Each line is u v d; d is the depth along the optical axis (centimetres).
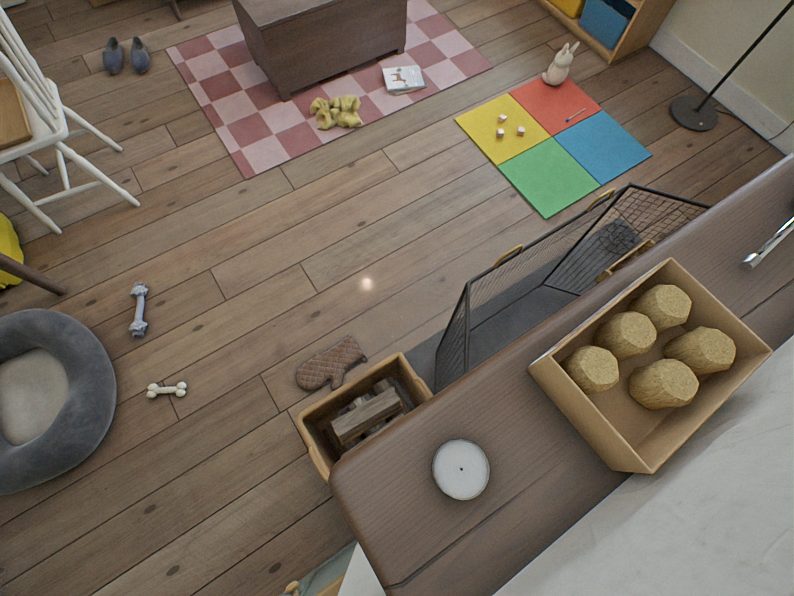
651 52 247.1
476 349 168.5
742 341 27.8
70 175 196.0
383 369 143.8
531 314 175.5
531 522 26.1
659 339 31.1
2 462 130.1
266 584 135.0
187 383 159.6
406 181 202.2
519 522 26.0
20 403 148.4
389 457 27.3
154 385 156.0
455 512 26.1
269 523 142.0
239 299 174.3
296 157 205.0
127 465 147.5
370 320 172.8
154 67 226.4
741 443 22.2
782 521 15.2
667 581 16.2
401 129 215.4
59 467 135.4
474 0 260.7
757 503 17.0
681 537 18.1
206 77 224.1
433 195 199.5
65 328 151.4
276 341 167.6
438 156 209.2
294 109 217.3
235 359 164.1
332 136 210.9
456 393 29.2
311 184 199.3
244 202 193.8
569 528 26.0
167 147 204.9
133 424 153.0
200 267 179.5
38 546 136.8
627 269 34.1
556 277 169.8
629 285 32.7
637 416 28.8
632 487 25.7
